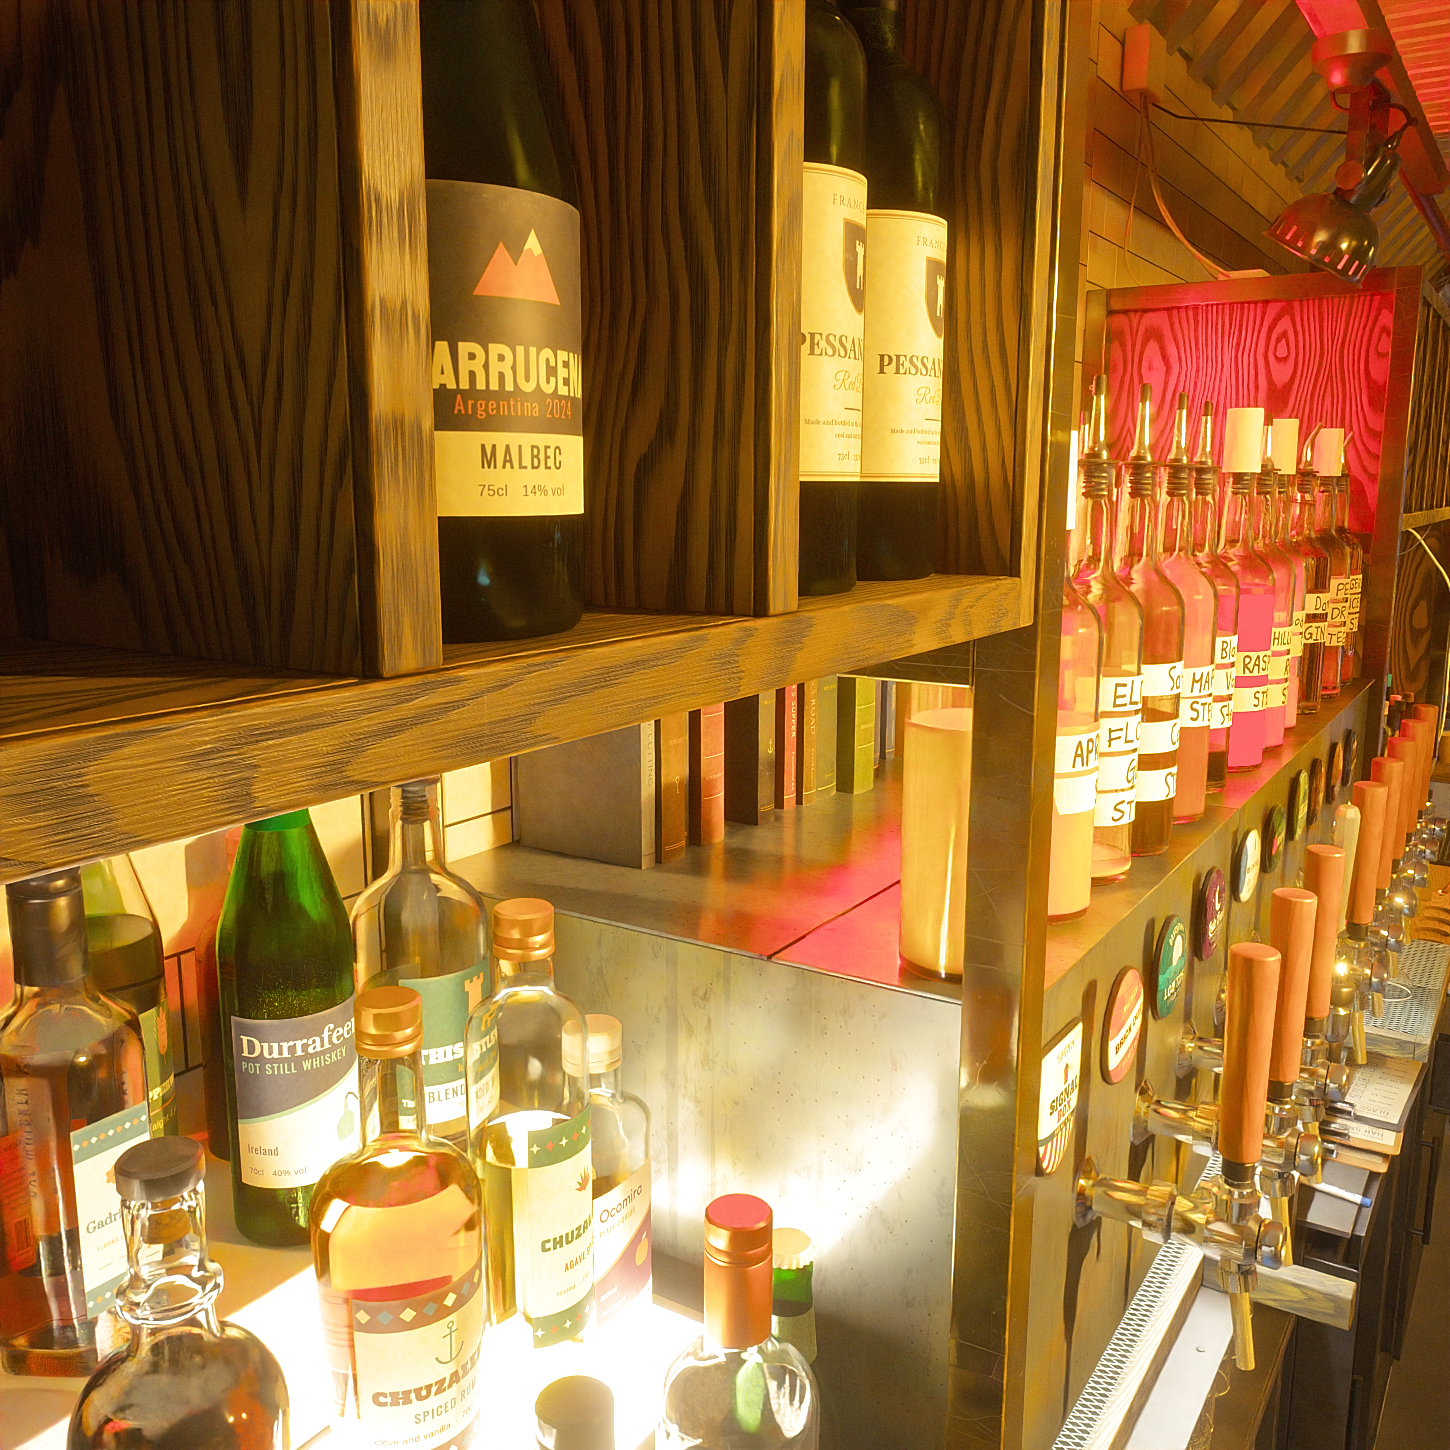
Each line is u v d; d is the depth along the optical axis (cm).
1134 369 214.2
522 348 35.2
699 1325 82.3
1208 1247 83.6
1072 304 64.2
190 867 81.9
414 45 28.4
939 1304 78.4
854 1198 80.5
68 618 35.7
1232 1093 81.7
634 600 46.4
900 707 139.8
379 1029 61.2
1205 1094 122.5
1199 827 112.1
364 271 27.9
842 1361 82.9
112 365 33.0
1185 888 106.8
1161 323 210.8
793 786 118.1
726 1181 85.8
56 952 60.2
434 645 30.7
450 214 33.7
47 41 32.5
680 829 101.7
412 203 28.8
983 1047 70.1
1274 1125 93.8
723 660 41.2
